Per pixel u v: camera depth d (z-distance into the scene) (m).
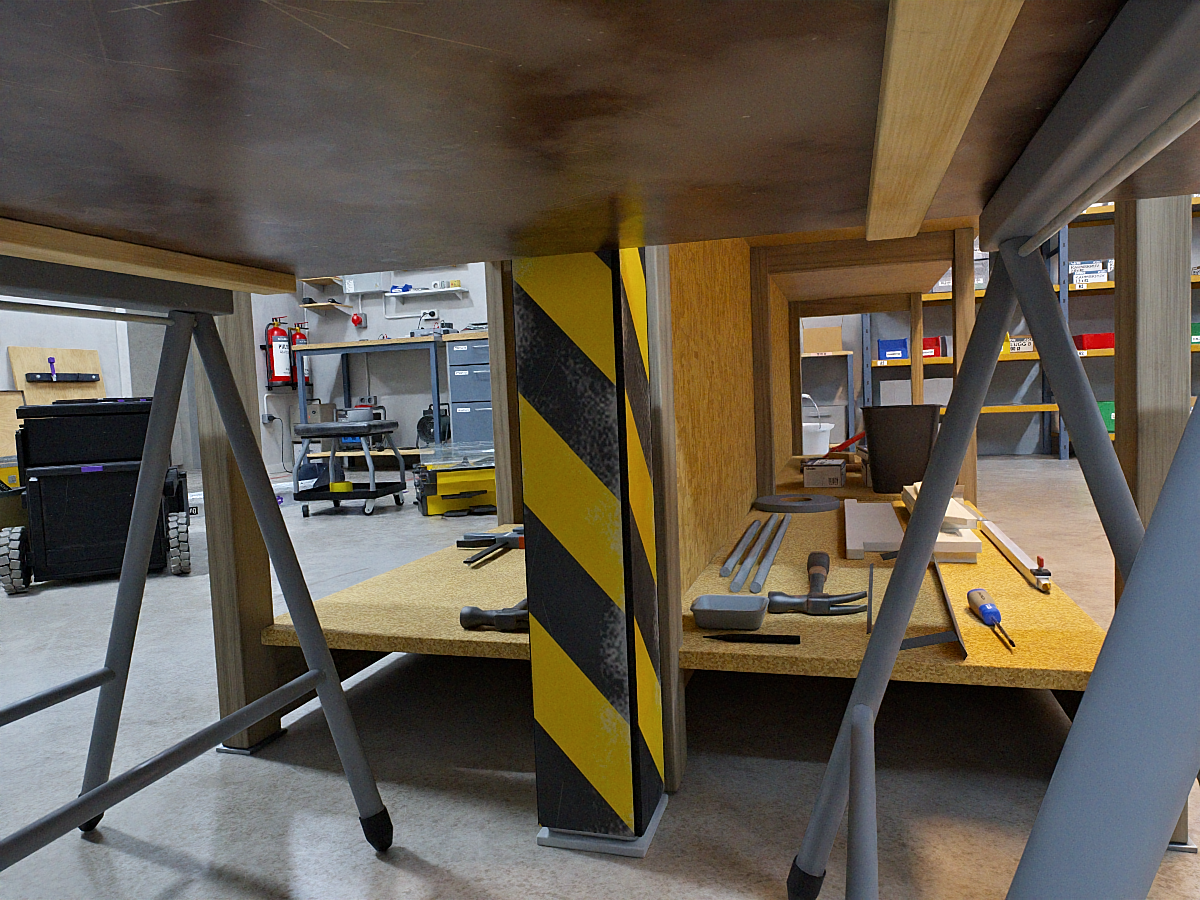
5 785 1.044
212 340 0.856
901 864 0.791
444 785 0.994
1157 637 0.174
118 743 1.163
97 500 2.279
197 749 0.676
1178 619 0.172
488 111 0.390
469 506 3.396
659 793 0.895
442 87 0.358
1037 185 0.448
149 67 0.325
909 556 0.671
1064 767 0.189
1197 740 0.173
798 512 1.976
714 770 1.003
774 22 0.308
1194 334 4.314
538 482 0.822
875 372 5.182
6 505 2.430
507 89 0.364
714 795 0.941
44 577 2.232
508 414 1.985
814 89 0.380
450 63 0.333
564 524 0.818
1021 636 0.965
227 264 0.752
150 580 2.295
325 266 0.802
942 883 0.758
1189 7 0.238
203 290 0.839
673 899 0.751
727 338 1.742
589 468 0.806
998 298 0.636
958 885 0.754
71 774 1.068
